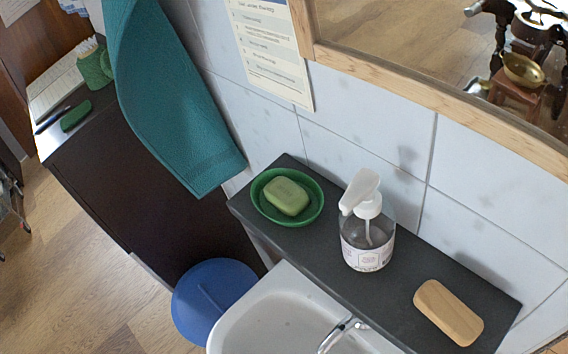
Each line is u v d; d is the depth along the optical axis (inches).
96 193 32.44
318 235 18.66
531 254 11.36
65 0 30.49
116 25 15.80
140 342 58.69
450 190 13.35
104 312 64.08
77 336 60.50
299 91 16.74
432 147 12.78
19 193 93.21
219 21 18.16
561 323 11.48
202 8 18.50
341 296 16.17
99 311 64.36
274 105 20.08
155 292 65.90
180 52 21.84
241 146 29.06
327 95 15.67
